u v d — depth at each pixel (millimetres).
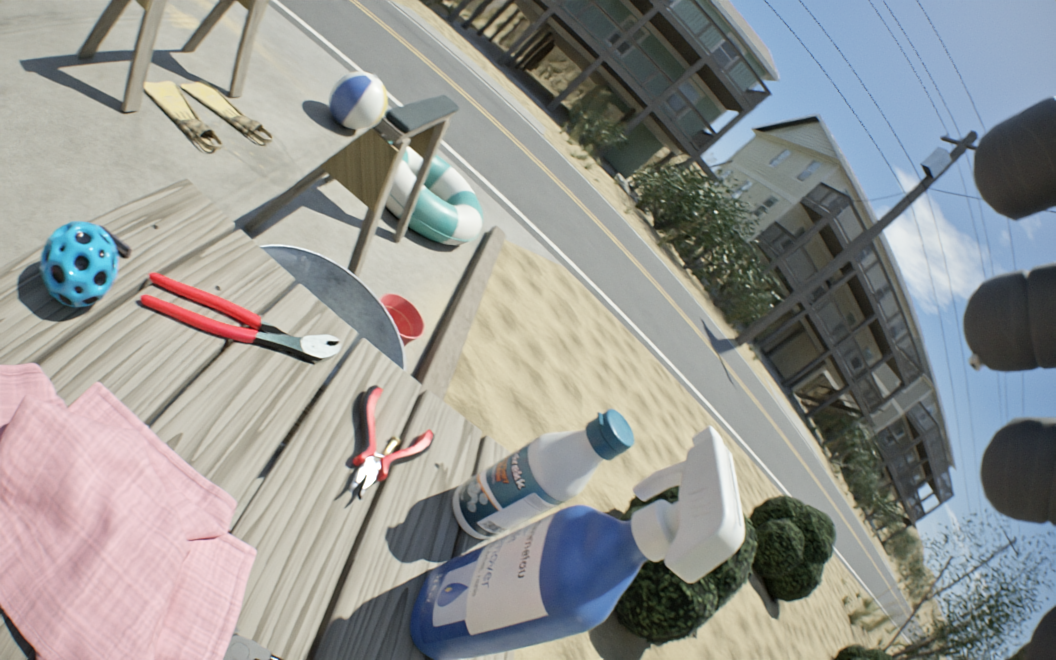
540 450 372
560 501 368
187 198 405
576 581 230
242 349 361
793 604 3076
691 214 11937
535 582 242
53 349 226
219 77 1955
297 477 326
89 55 1251
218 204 1478
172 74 1666
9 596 112
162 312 316
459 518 409
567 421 2347
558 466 359
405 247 2286
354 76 2429
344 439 385
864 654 2698
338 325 471
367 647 267
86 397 226
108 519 173
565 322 3212
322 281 1370
